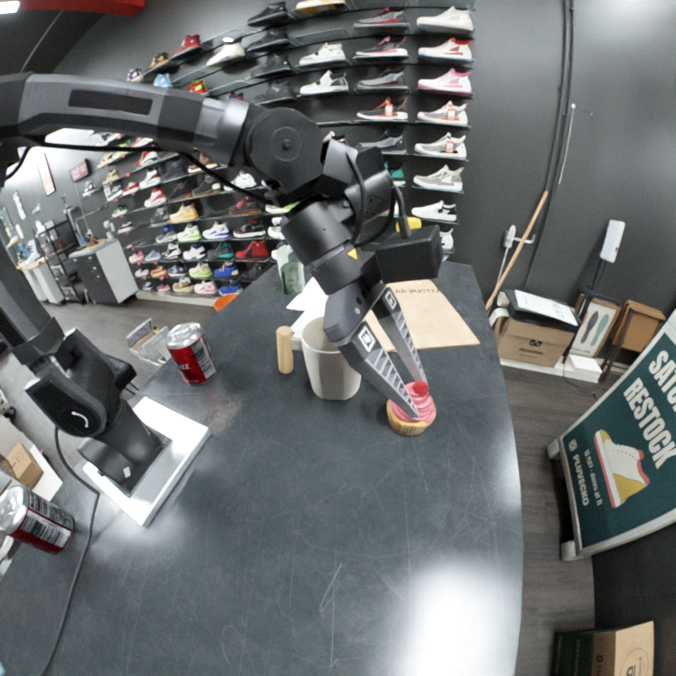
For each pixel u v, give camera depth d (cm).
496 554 20.8
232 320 56.0
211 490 27.7
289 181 17.6
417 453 31.3
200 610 17.3
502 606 16.6
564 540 89.2
